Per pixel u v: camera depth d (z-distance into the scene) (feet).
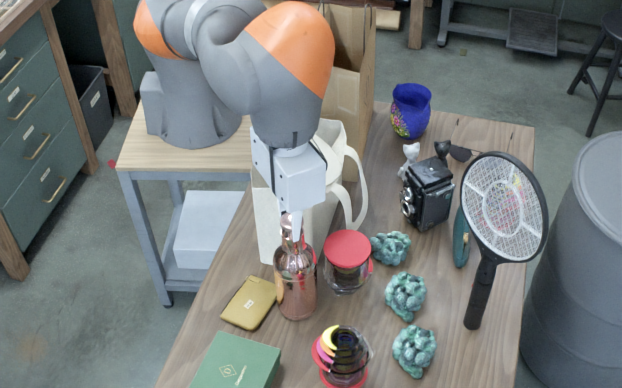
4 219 7.219
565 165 8.708
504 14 11.407
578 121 9.330
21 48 6.873
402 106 5.161
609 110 9.490
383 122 5.609
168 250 7.357
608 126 9.237
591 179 5.186
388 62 10.450
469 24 11.183
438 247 4.662
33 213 7.700
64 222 8.381
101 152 9.280
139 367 6.893
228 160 5.812
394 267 4.560
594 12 10.980
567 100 9.673
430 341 3.995
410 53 10.606
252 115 3.148
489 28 10.565
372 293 4.421
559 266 5.544
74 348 7.070
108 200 8.618
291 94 2.908
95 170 9.006
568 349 5.813
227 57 2.853
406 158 5.296
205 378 3.849
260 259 4.625
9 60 6.715
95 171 9.014
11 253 7.405
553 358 6.074
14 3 6.652
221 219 7.194
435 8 11.575
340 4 11.321
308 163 3.266
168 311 7.384
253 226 4.873
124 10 8.867
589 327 5.463
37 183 7.680
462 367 3.997
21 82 7.005
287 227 3.713
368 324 4.255
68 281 7.718
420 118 5.207
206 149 5.924
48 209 8.006
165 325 7.255
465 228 4.316
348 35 5.176
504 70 10.227
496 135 5.447
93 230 8.266
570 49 10.207
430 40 10.856
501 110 9.545
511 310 4.263
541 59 10.424
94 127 9.103
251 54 2.840
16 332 7.225
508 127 5.512
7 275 7.806
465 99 9.744
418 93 5.365
